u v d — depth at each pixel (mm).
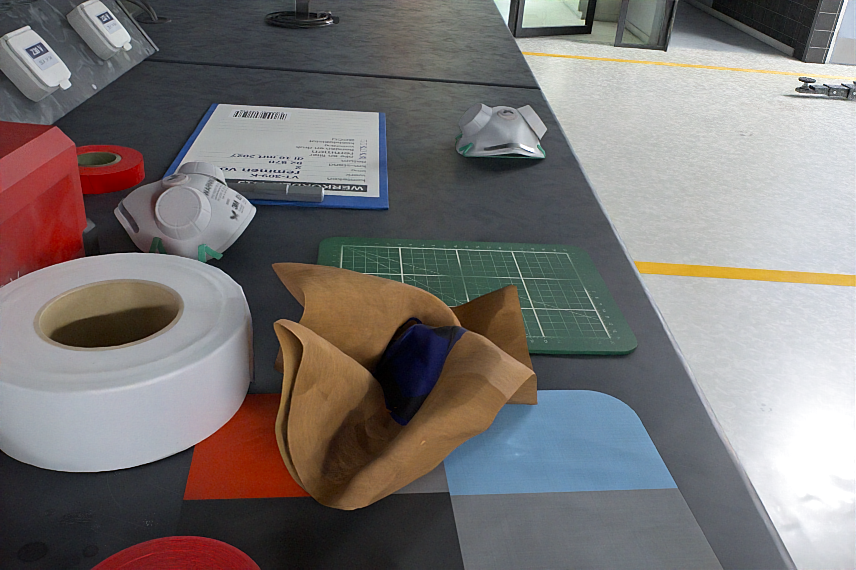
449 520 399
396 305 470
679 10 9332
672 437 475
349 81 1179
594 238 731
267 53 1303
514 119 895
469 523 399
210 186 643
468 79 1247
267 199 745
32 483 401
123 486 404
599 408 494
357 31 1529
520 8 6797
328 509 400
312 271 469
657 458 455
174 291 478
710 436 479
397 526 393
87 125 908
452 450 414
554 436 466
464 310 544
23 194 497
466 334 452
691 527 408
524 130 891
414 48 1427
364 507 403
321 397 420
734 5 8565
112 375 398
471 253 675
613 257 697
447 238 706
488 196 805
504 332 514
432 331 469
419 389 477
